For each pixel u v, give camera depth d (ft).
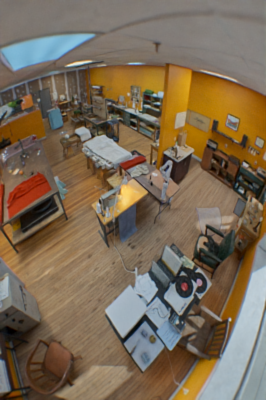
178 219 12.260
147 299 5.793
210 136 16.718
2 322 3.931
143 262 9.617
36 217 9.940
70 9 0.876
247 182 13.795
